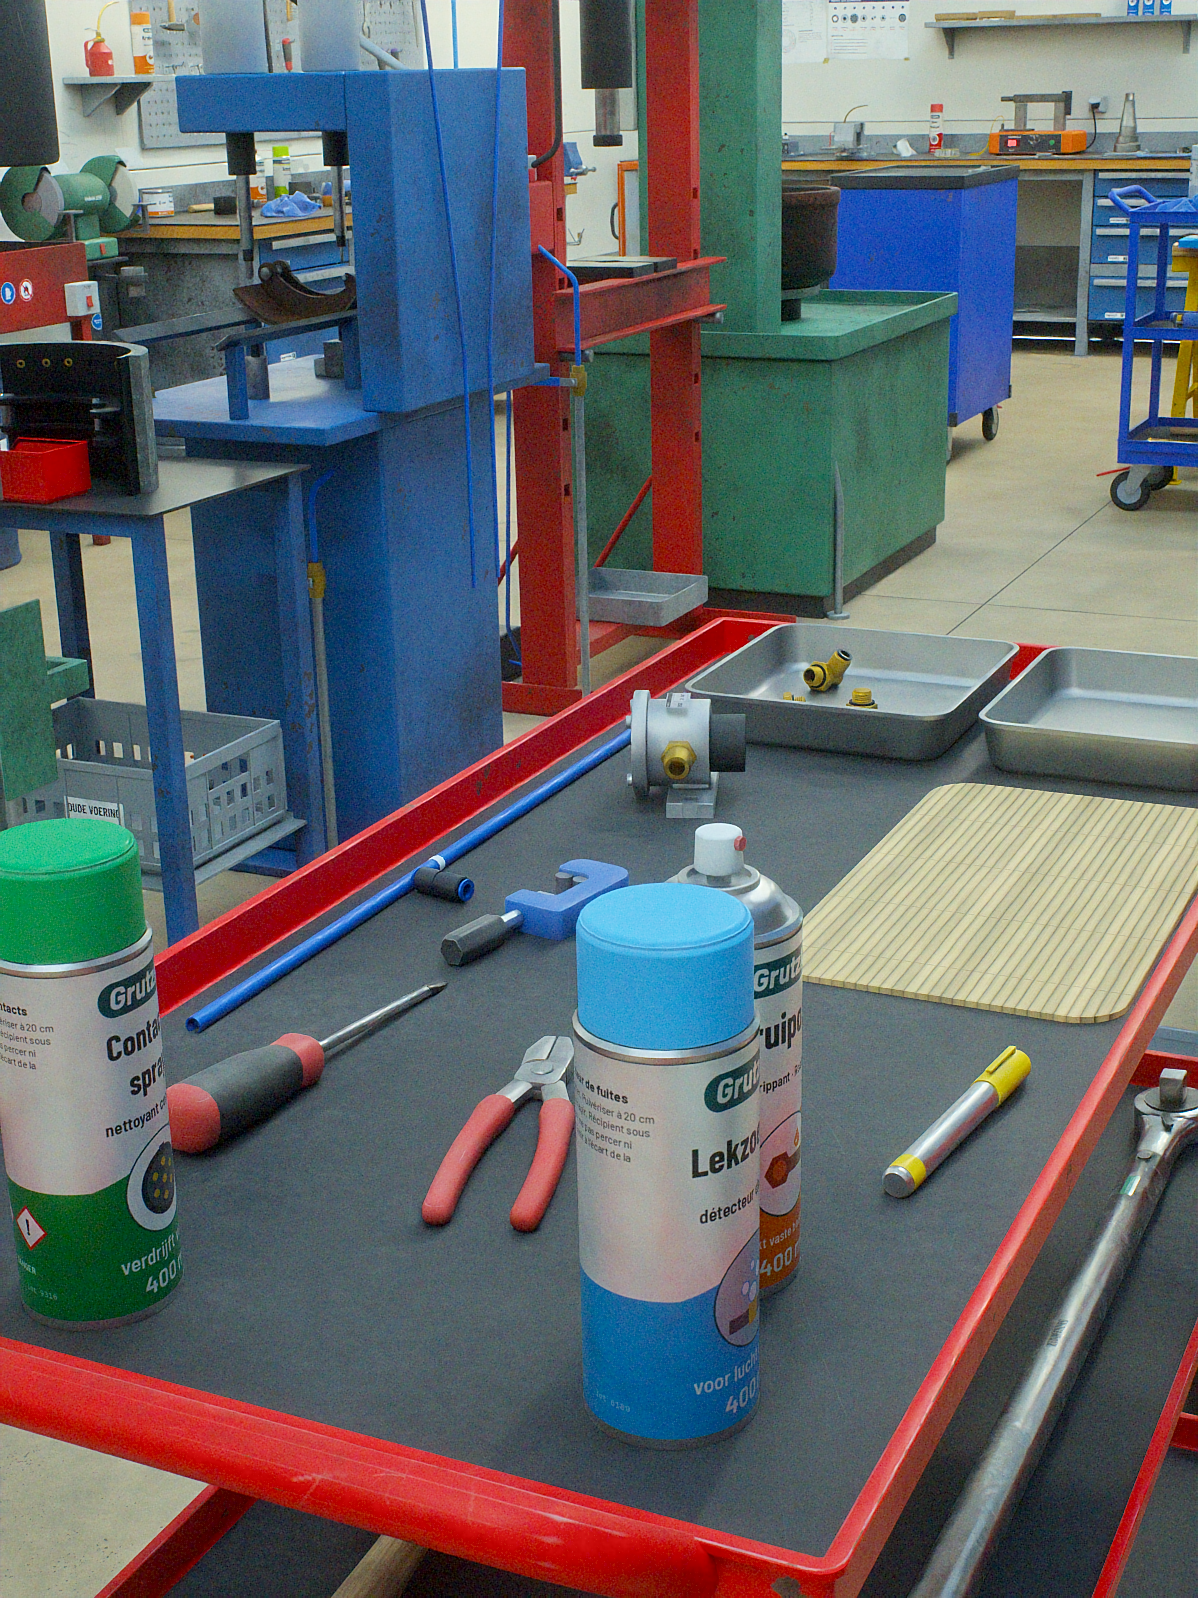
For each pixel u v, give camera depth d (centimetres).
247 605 386.3
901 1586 124.3
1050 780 153.1
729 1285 78.9
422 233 355.4
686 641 180.9
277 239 722.2
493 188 373.4
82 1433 70.4
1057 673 172.1
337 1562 127.5
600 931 75.5
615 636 501.9
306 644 349.6
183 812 324.2
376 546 371.3
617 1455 80.1
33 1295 89.3
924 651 177.2
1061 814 145.1
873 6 1090.5
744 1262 79.3
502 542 662.3
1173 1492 186.4
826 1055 111.8
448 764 399.5
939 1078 109.0
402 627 378.4
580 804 150.6
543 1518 64.5
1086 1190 167.1
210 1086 102.9
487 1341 87.5
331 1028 116.4
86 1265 87.9
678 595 507.0
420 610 383.5
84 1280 88.1
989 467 763.0
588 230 1084.7
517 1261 93.3
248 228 368.4
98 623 576.5
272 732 350.5
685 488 533.3
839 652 174.5
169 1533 125.8
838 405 547.7
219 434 354.1
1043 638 538.7
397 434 369.3
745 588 566.8
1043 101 1043.6
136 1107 87.0
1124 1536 123.6
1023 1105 106.0
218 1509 130.1
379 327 353.9
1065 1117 104.7
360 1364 86.1
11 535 644.0
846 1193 98.2
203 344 733.3
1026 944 124.1
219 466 342.9
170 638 316.3
